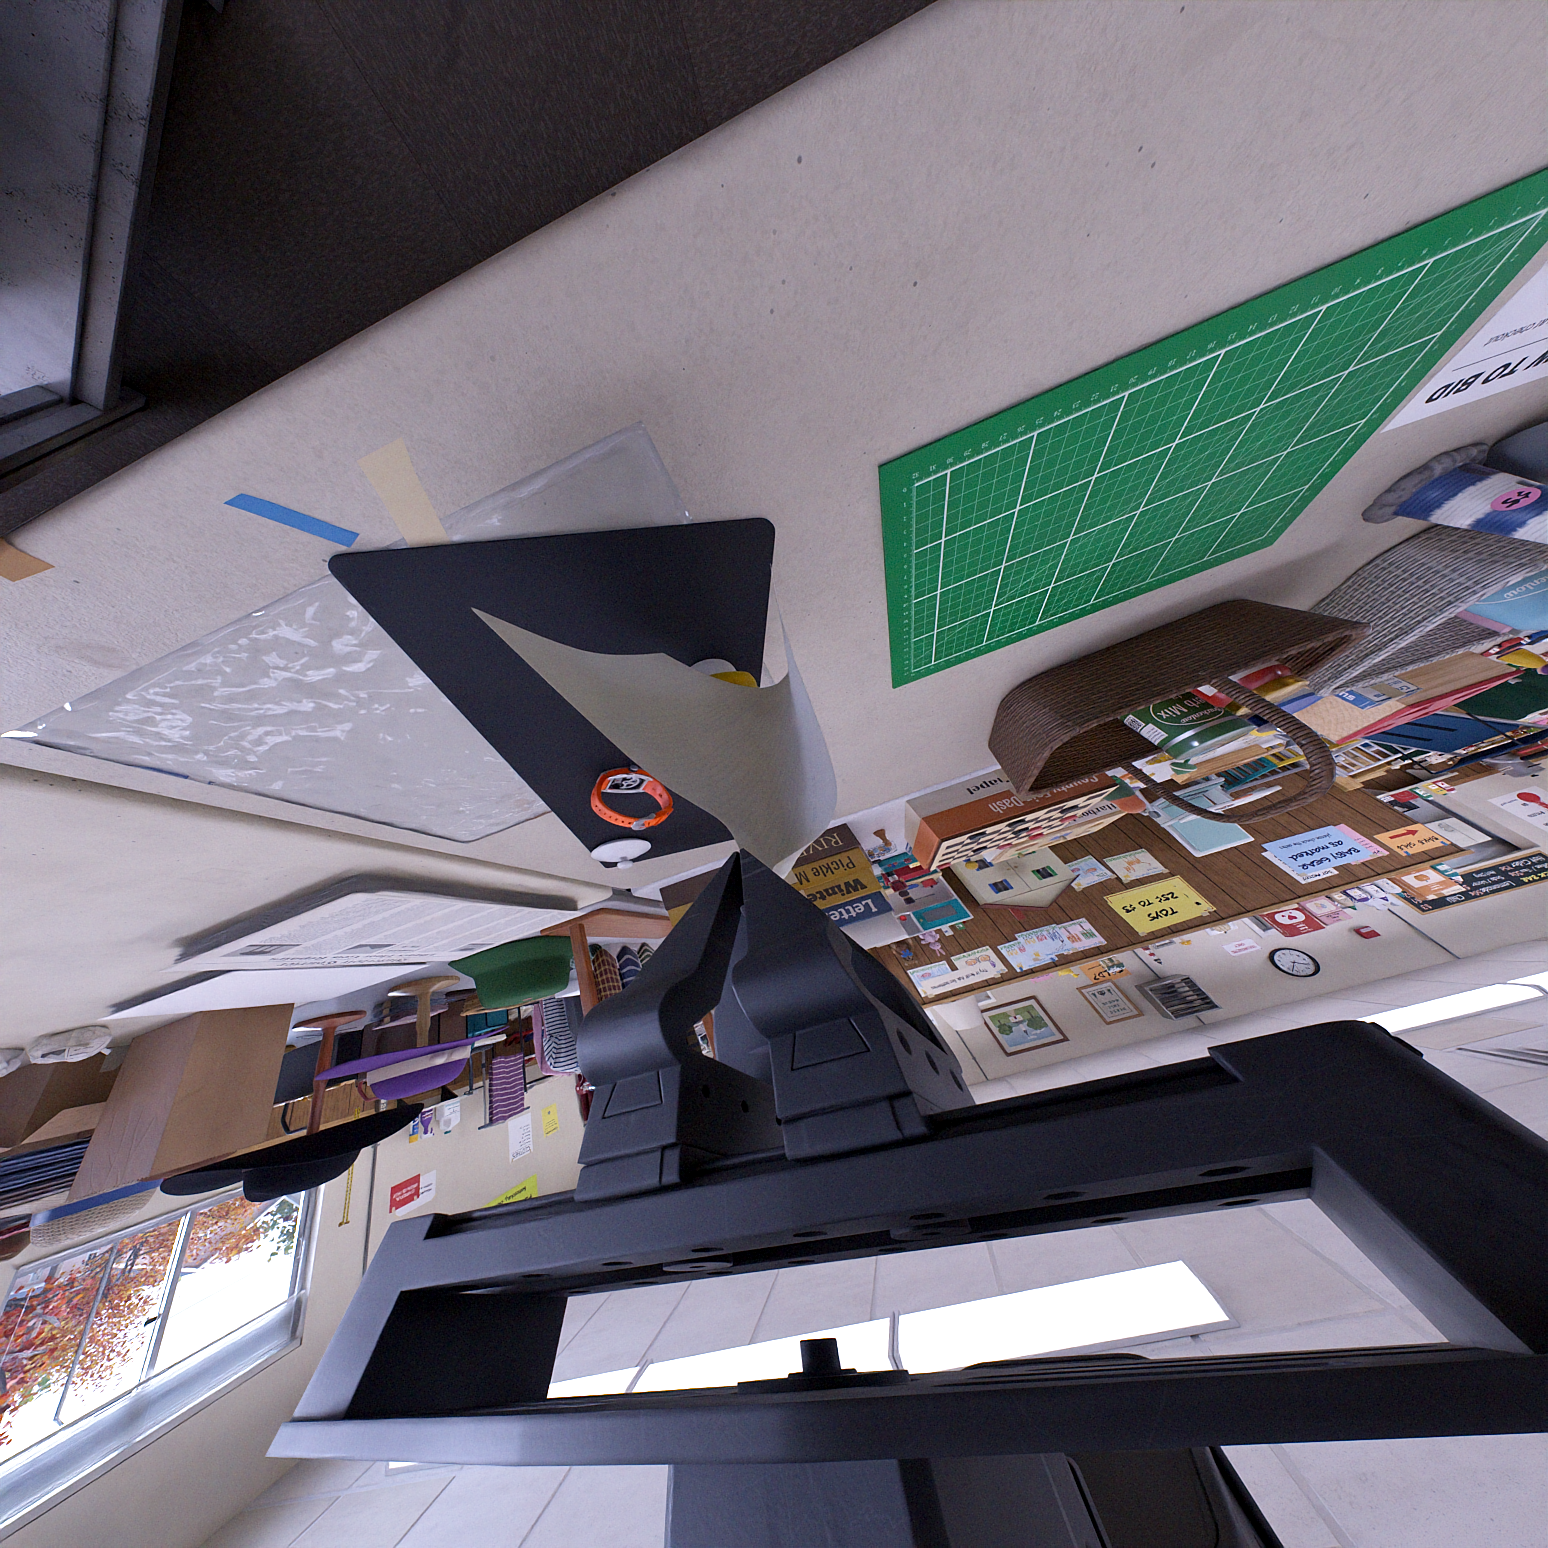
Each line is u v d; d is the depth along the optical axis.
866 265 0.169
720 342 0.178
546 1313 0.079
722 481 0.225
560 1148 4.370
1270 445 0.296
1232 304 0.216
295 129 0.428
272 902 0.496
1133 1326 1.583
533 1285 0.079
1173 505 0.321
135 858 0.364
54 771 0.271
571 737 0.373
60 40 0.315
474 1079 4.022
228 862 0.404
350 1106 3.165
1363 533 0.426
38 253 0.383
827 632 0.346
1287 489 0.338
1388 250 0.210
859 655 0.383
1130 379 0.232
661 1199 0.060
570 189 0.499
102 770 0.279
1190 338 0.222
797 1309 2.218
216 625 0.221
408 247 0.505
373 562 0.212
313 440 0.171
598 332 0.166
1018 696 0.508
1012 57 0.137
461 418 0.177
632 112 0.468
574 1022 2.551
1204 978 4.544
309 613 0.228
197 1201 2.391
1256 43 0.147
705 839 0.688
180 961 0.505
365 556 0.209
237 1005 0.755
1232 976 4.489
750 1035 0.105
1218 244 0.193
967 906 3.279
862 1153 0.056
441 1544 1.600
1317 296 0.220
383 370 0.160
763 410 0.202
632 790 0.460
